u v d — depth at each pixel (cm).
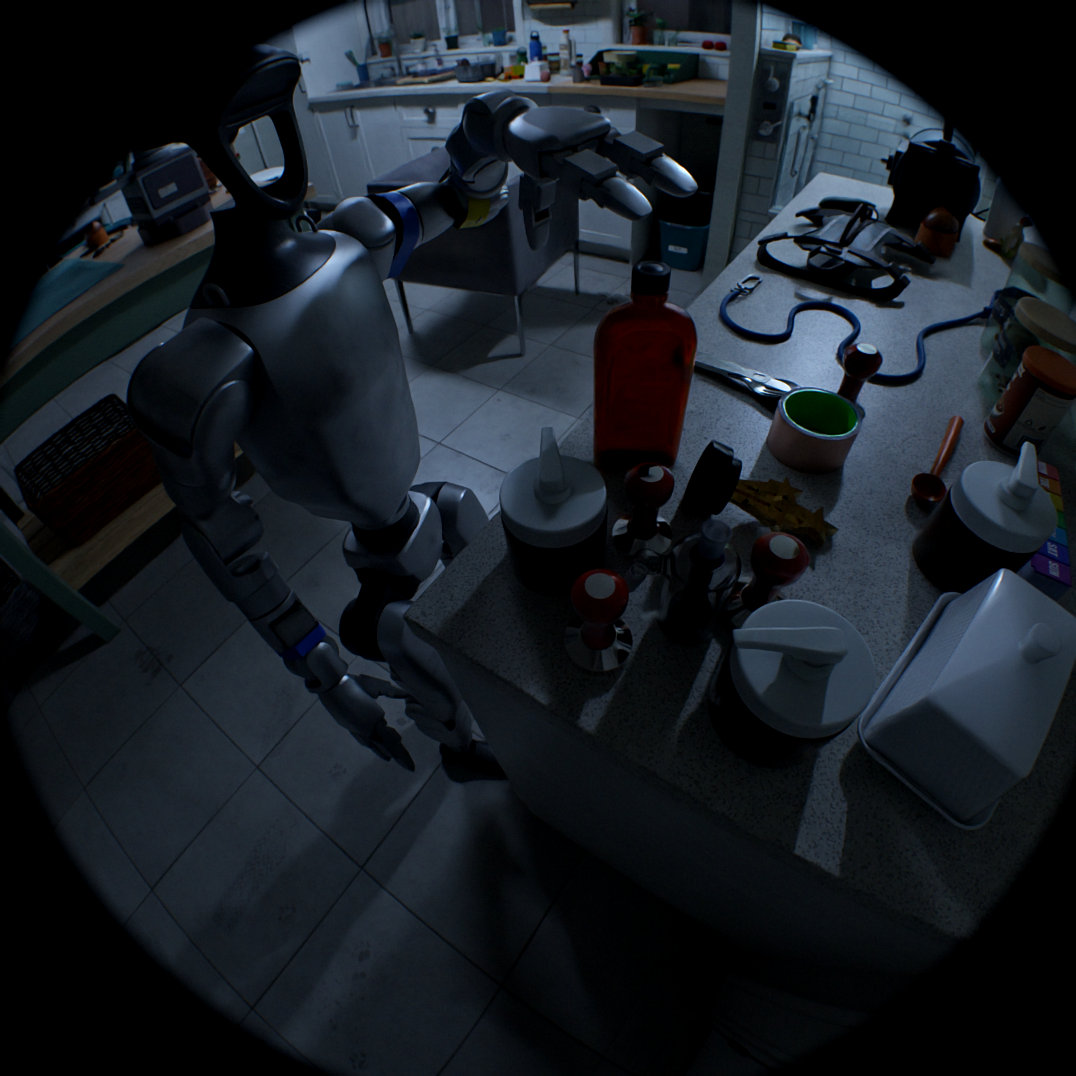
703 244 267.1
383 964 96.8
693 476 50.5
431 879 107.3
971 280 82.6
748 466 54.9
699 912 84.4
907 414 59.2
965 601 37.3
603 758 41.4
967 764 29.0
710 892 61.8
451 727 103.3
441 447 196.4
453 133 45.4
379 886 106.6
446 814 115.9
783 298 78.0
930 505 50.1
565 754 48.6
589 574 36.1
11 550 113.0
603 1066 83.4
